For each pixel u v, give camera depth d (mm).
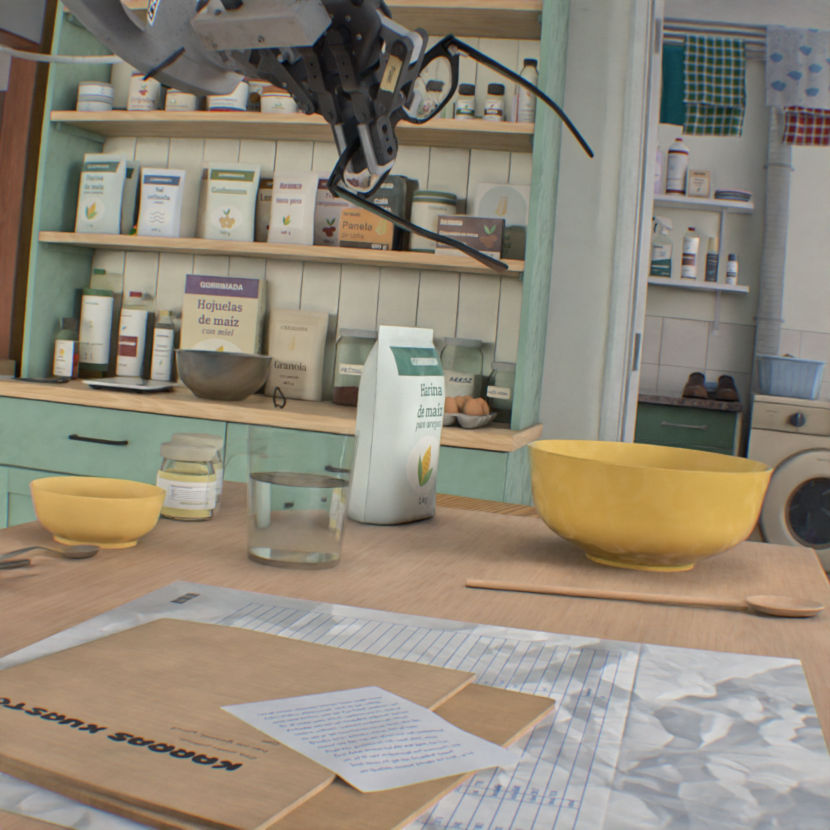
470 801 541
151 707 609
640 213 2883
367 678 700
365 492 1282
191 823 478
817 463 4473
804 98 3812
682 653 836
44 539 1041
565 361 2898
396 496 1281
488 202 2827
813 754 625
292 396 2970
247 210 2852
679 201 4995
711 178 5204
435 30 2848
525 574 1082
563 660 800
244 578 970
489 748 603
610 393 2860
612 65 2831
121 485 1117
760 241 5165
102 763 524
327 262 3008
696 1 4430
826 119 4023
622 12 2817
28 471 2779
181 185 2884
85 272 3143
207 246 2783
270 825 485
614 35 2825
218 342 3012
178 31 1050
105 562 976
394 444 1276
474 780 568
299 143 3011
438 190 2930
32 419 2769
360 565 1064
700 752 625
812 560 1254
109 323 3092
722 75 4076
